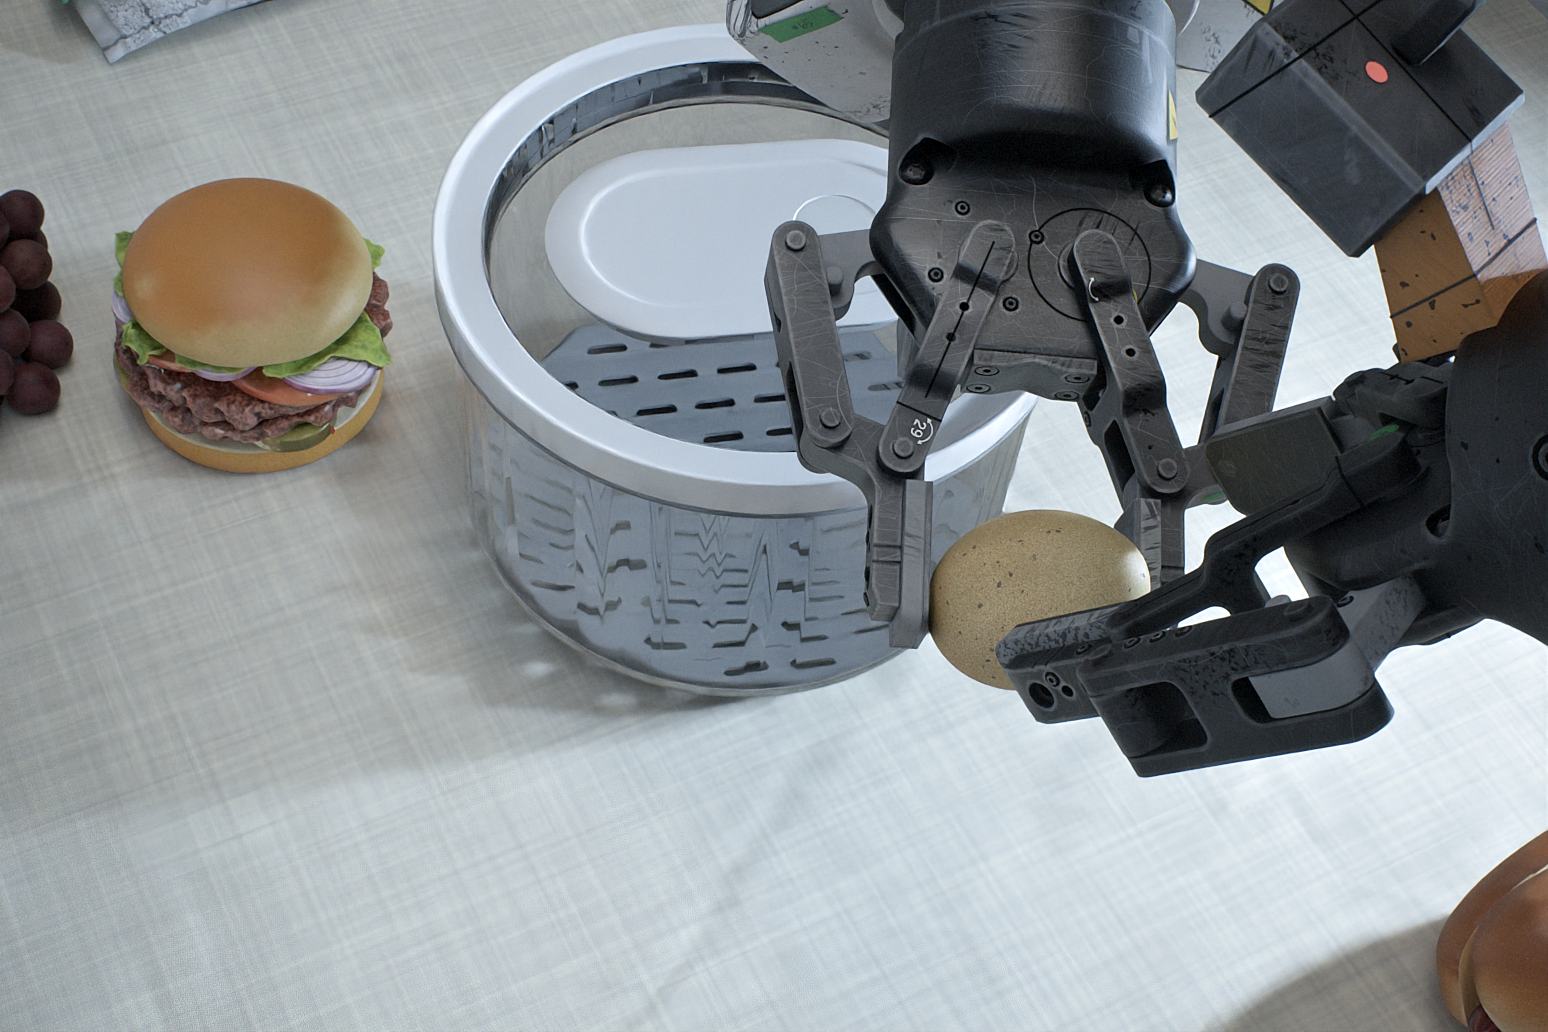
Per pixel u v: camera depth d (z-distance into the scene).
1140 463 0.539
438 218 0.825
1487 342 0.391
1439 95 0.389
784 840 0.861
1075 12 0.548
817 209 0.845
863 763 0.886
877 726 0.898
